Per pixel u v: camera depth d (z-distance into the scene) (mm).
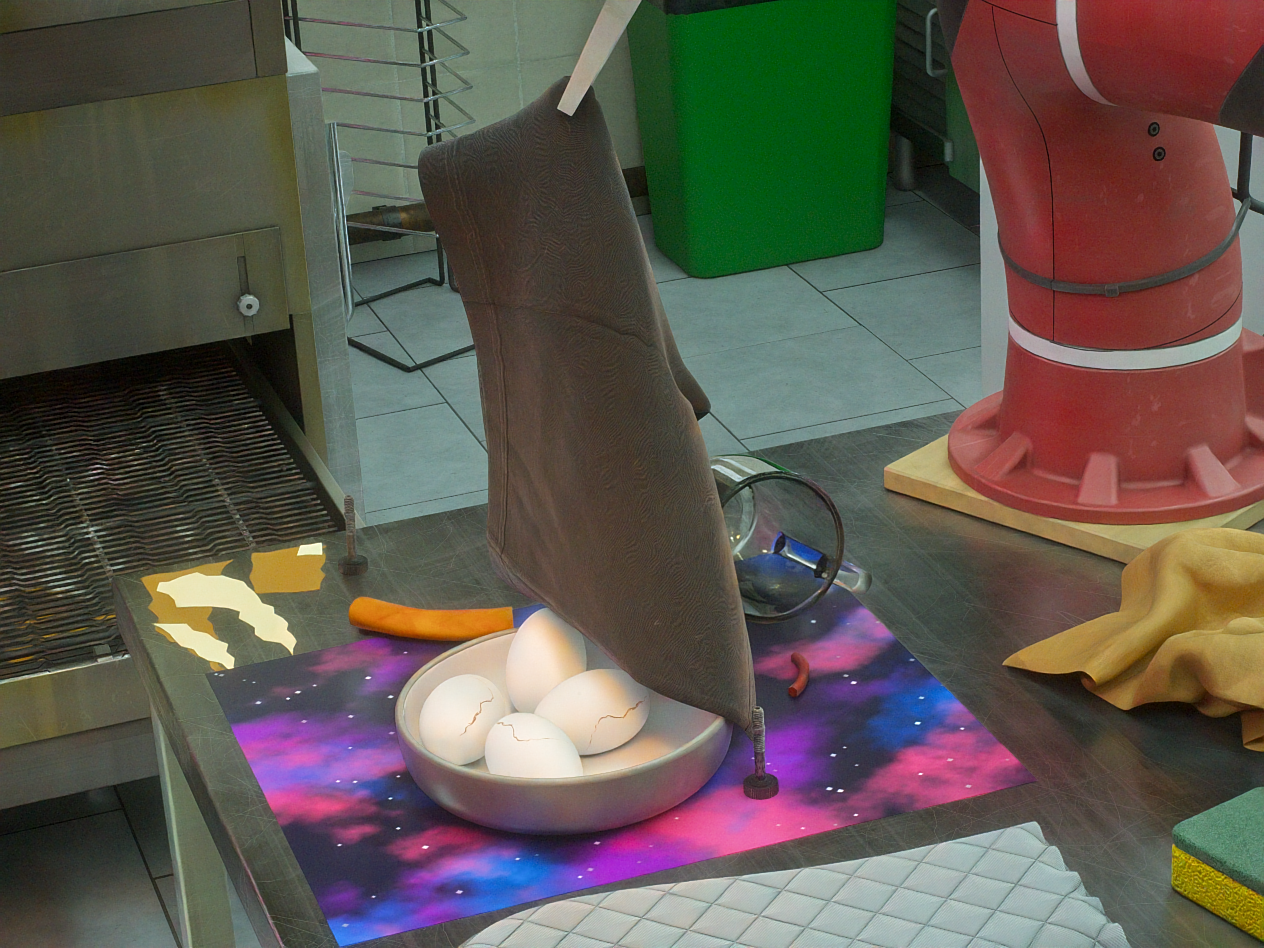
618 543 1440
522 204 1438
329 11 4726
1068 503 1697
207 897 1803
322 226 2800
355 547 1721
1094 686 1523
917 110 4800
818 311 4578
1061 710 1527
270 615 1679
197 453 2773
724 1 4533
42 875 3173
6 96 2651
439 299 4722
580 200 1416
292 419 2837
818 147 4699
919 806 1446
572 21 4872
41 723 2378
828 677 1573
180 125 2716
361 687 1593
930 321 4512
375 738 1540
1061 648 1550
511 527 1517
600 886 1397
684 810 1455
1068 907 1307
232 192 2756
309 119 2757
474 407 4302
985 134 1668
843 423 4171
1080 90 1561
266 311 2807
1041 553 1697
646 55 4679
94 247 2731
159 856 3195
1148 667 1485
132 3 2659
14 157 2675
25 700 2365
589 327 1428
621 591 1442
